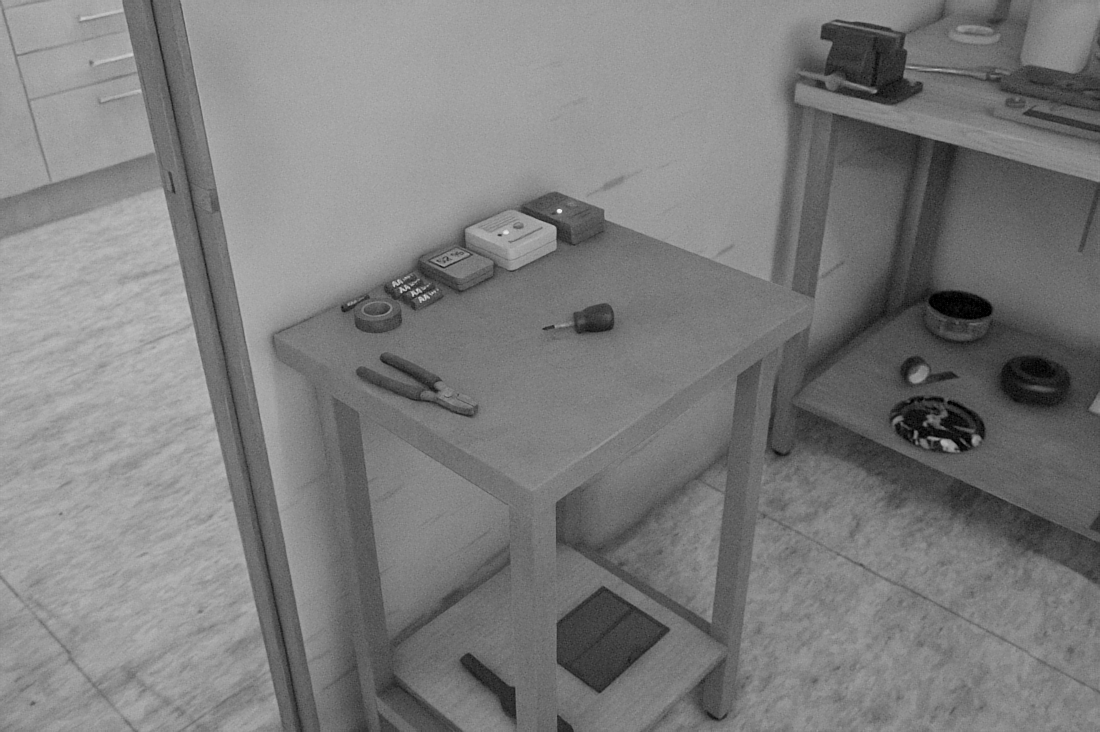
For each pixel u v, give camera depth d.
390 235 1.496
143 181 3.893
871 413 2.388
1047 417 2.369
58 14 3.395
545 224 1.582
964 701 1.942
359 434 1.484
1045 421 2.357
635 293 1.480
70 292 3.263
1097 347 2.599
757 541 2.304
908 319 2.731
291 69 1.278
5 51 3.321
